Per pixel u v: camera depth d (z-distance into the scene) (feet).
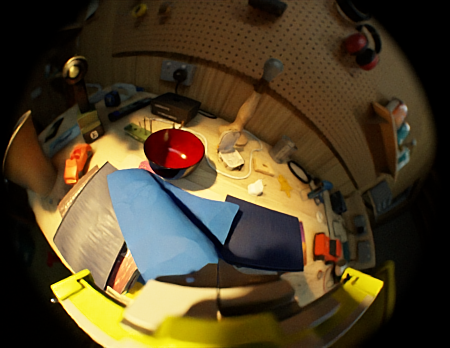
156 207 0.405
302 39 0.388
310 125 1.201
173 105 0.948
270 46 0.592
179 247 0.306
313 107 0.947
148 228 0.339
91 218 0.282
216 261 0.271
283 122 1.325
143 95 1.226
